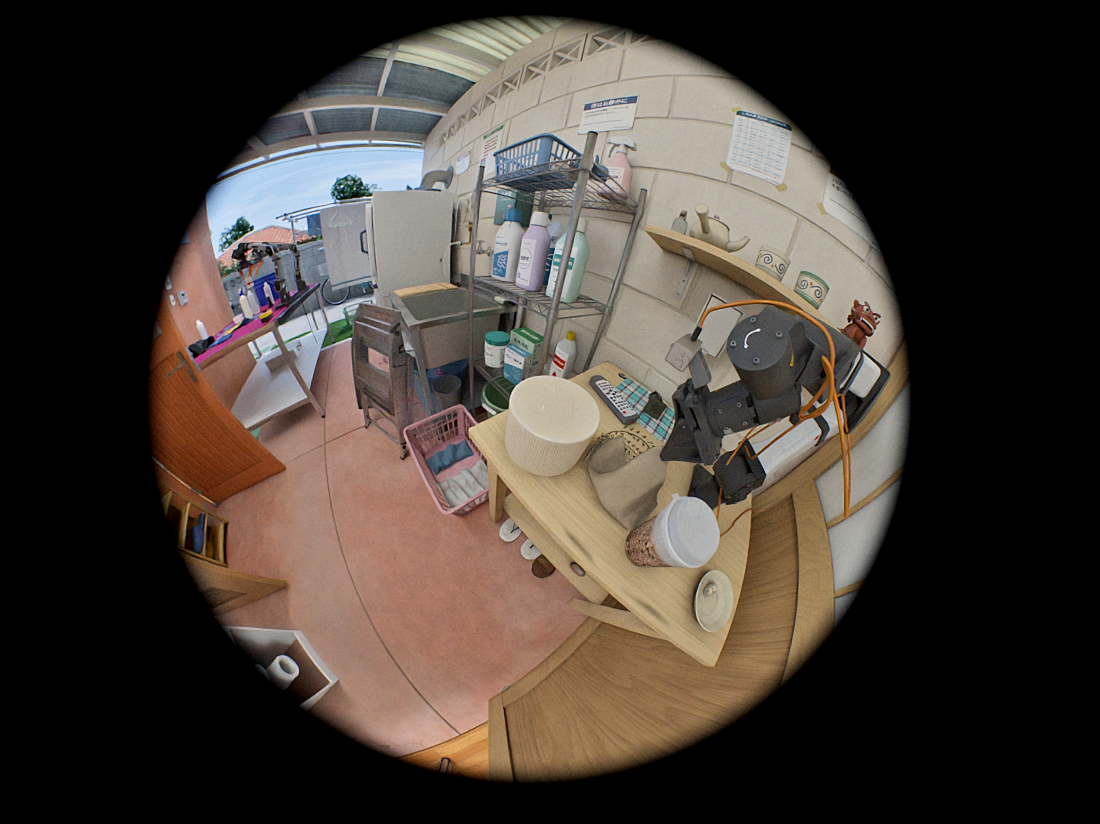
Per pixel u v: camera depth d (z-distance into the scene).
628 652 0.238
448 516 0.824
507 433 0.321
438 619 0.461
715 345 0.328
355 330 0.777
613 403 0.456
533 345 0.771
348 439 0.971
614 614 0.331
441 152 0.792
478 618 0.502
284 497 0.546
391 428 1.118
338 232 1.247
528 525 0.682
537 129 0.363
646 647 0.219
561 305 0.739
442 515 0.820
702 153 0.144
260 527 0.346
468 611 0.518
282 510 0.493
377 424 1.018
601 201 0.411
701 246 0.223
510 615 0.533
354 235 1.423
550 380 0.343
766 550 0.176
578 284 0.446
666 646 0.182
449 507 0.812
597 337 0.649
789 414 0.090
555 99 0.229
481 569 0.671
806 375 0.064
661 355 0.521
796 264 0.130
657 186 0.288
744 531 0.230
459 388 1.061
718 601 0.134
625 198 0.337
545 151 0.250
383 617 0.389
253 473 0.450
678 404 0.205
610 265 0.522
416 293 0.930
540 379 0.340
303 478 0.681
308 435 0.881
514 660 0.375
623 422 0.431
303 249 1.704
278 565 0.291
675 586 0.177
